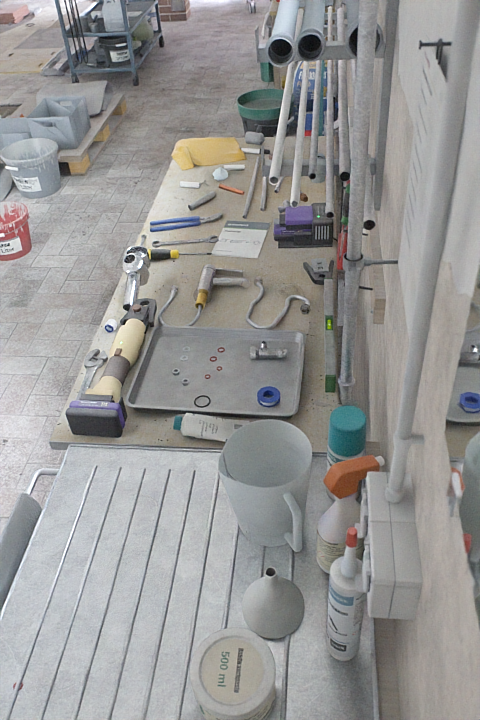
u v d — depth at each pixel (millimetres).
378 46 1039
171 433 1414
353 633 896
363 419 1048
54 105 4521
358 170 876
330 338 1546
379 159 1229
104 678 953
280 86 4840
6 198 4141
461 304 528
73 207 3986
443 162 485
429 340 679
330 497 1168
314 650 965
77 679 955
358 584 772
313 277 1803
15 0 8723
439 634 591
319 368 1544
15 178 4031
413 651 743
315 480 1205
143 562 1096
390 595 713
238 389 1501
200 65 6008
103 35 5411
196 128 4837
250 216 2133
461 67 438
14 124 4533
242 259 1935
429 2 740
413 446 777
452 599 538
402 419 675
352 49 1065
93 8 6159
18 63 6366
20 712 924
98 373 1582
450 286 575
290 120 4221
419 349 608
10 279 3404
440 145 479
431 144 627
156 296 1817
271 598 970
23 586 1076
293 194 1135
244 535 1124
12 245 3484
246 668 880
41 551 1126
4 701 937
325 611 1010
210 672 879
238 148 2515
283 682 928
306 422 1413
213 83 5595
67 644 996
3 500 2296
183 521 1149
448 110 459
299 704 909
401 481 744
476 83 500
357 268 967
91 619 1024
